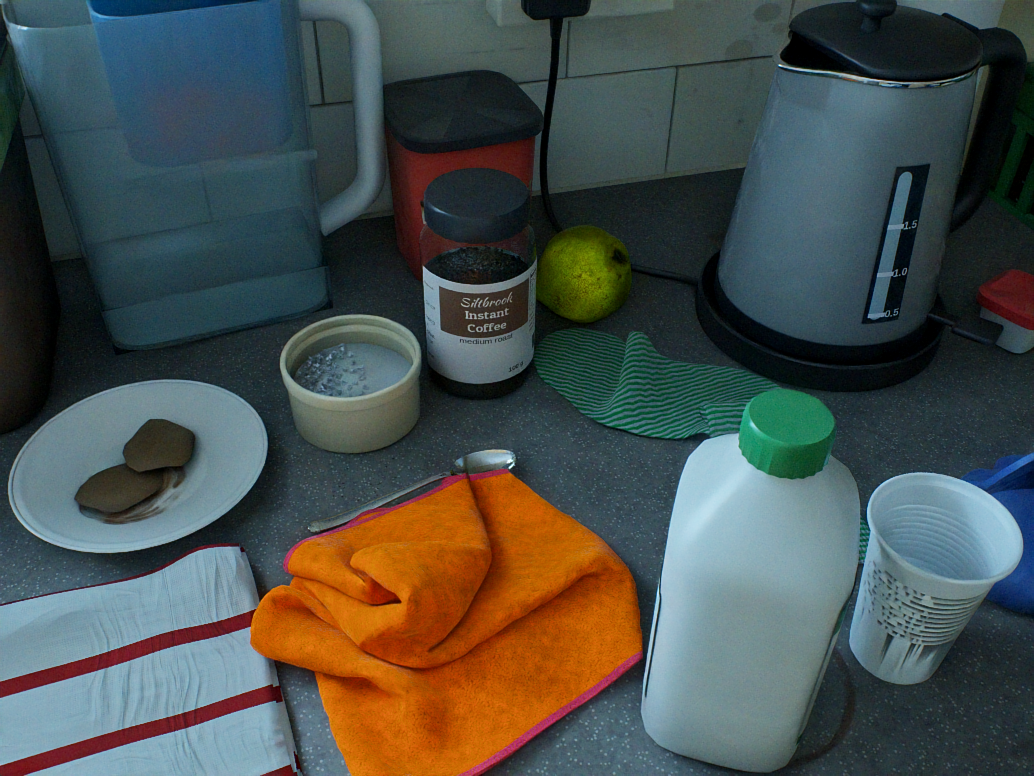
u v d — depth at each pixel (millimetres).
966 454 665
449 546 536
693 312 781
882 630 508
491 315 646
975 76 623
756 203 686
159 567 572
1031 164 994
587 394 700
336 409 626
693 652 440
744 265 711
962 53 611
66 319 758
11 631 525
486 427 676
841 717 515
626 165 923
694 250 849
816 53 703
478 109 750
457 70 819
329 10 669
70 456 631
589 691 520
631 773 489
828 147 630
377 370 673
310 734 502
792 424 396
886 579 487
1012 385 721
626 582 560
